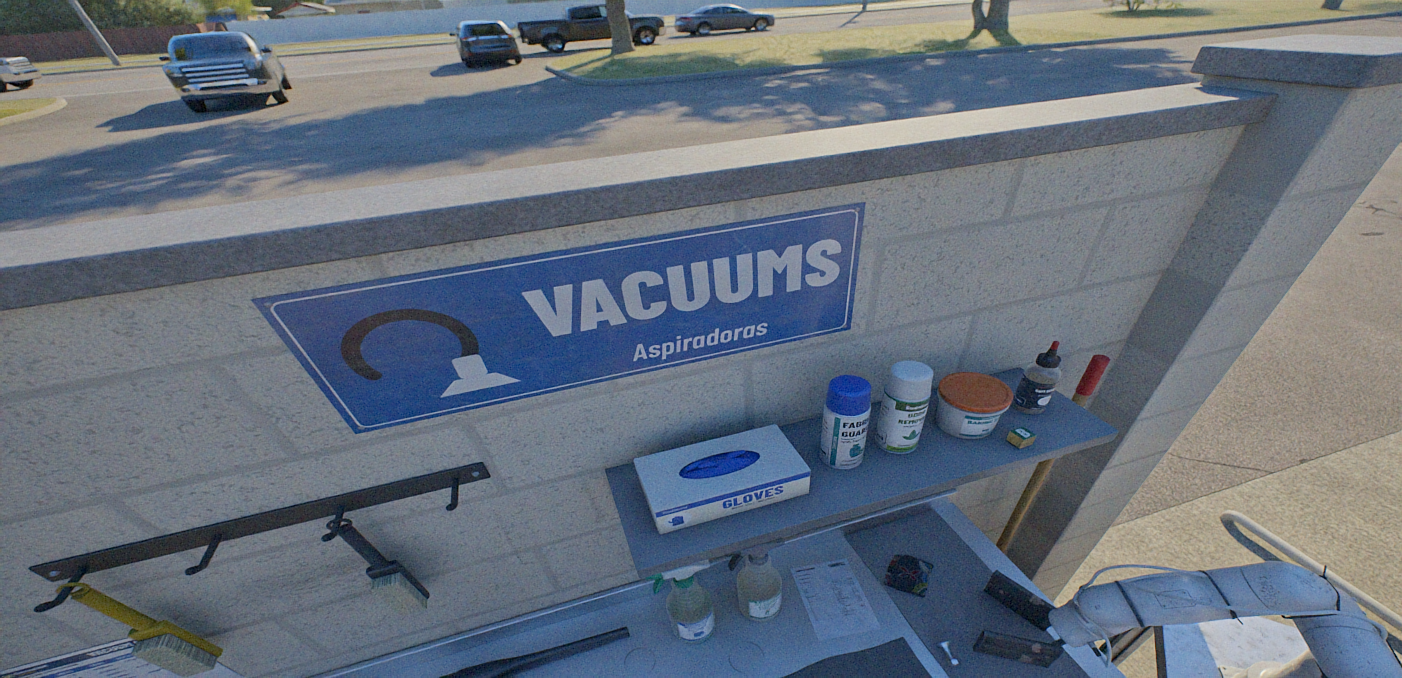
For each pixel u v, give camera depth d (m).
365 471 0.801
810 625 1.163
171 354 0.616
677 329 0.804
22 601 0.766
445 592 1.039
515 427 0.833
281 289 0.607
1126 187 0.898
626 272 0.719
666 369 0.850
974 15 19.231
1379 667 0.742
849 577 1.252
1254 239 0.928
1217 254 0.984
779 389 0.957
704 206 0.696
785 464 0.854
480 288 0.673
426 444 0.803
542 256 0.671
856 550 1.307
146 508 0.731
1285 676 0.981
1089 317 1.098
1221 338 1.107
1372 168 0.897
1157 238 1.004
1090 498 1.443
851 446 0.881
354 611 0.995
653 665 1.111
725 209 0.707
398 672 1.126
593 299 0.730
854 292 0.862
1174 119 0.810
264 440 0.720
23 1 38.654
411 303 0.659
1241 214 0.933
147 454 0.683
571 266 0.690
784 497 0.866
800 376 0.952
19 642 0.811
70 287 0.529
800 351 0.913
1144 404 1.200
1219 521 2.237
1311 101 0.812
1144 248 1.011
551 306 0.718
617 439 0.916
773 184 0.683
